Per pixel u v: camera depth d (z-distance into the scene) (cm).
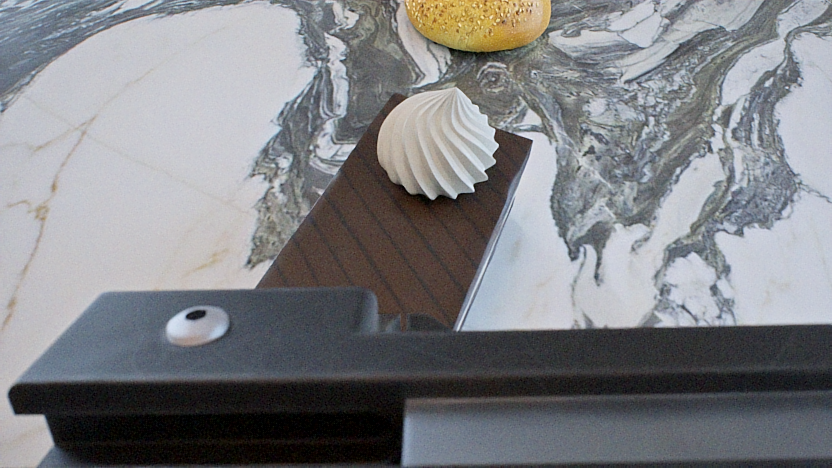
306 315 6.2
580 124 27.4
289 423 5.8
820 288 22.8
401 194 18.1
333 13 30.9
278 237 21.7
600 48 31.5
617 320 21.0
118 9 29.3
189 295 6.6
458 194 18.3
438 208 17.9
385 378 5.2
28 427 16.7
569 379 5.2
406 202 17.9
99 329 6.0
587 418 5.0
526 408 5.2
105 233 21.0
